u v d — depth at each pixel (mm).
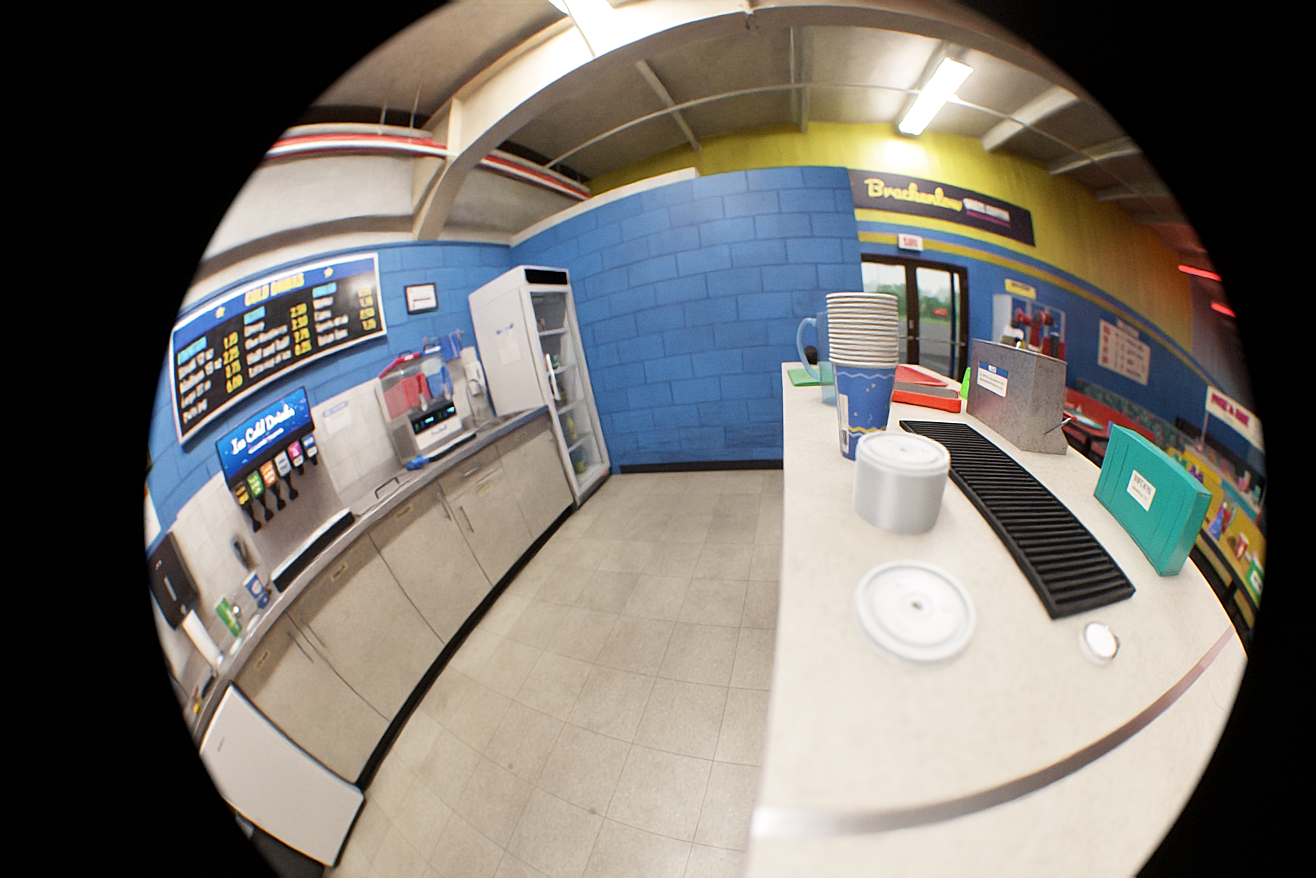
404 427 1266
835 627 197
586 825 684
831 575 239
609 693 1162
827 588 229
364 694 718
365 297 906
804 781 118
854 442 388
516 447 1860
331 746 436
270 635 329
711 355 2323
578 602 1646
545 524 2160
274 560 457
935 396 579
